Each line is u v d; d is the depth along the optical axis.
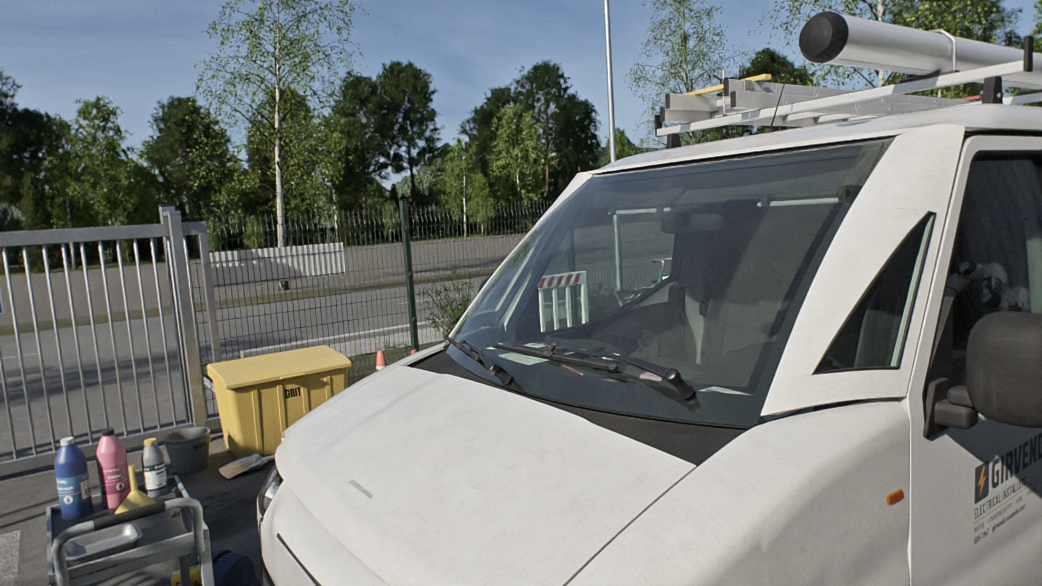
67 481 2.123
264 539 1.967
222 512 4.088
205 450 4.855
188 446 4.745
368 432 1.989
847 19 1.884
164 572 3.407
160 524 2.063
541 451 1.574
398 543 1.455
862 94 2.441
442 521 1.460
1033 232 2.335
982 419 1.750
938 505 1.637
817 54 1.896
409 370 2.408
